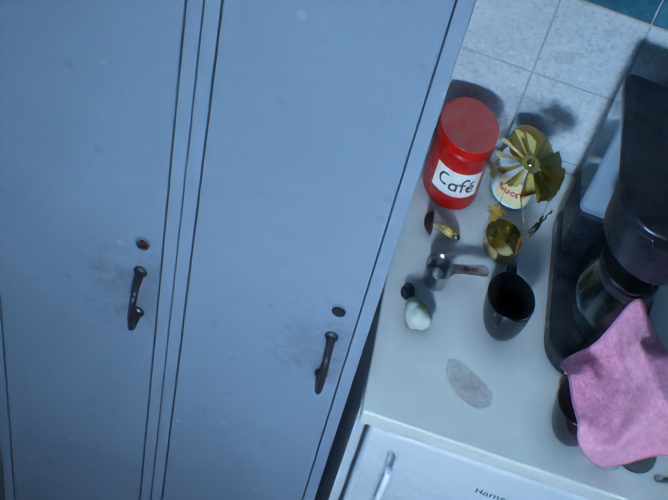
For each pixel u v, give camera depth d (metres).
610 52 1.852
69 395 1.969
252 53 1.347
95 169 1.547
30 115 1.500
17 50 1.422
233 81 1.384
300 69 1.349
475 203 1.972
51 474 2.184
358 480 1.889
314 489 2.020
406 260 1.880
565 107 1.950
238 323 1.724
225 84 1.390
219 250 1.613
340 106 1.376
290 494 2.049
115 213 1.603
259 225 1.558
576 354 1.789
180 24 1.339
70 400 1.980
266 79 1.371
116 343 1.829
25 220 1.656
